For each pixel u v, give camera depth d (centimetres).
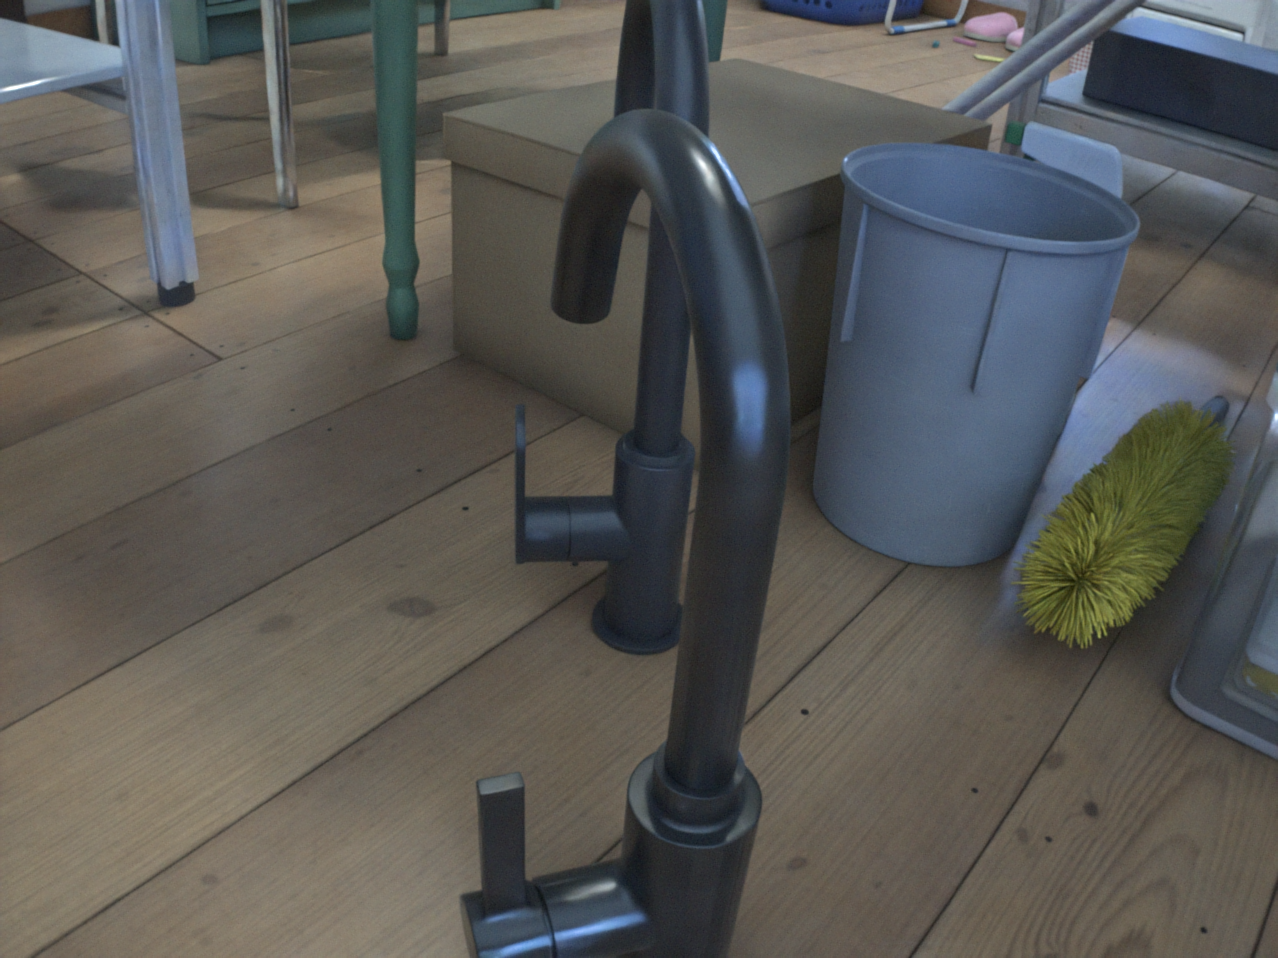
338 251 109.6
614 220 39.1
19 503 68.6
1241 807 53.2
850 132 83.8
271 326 93.8
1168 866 49.8
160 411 80.1
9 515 67.3
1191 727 58.4
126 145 140.5
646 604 60.1
